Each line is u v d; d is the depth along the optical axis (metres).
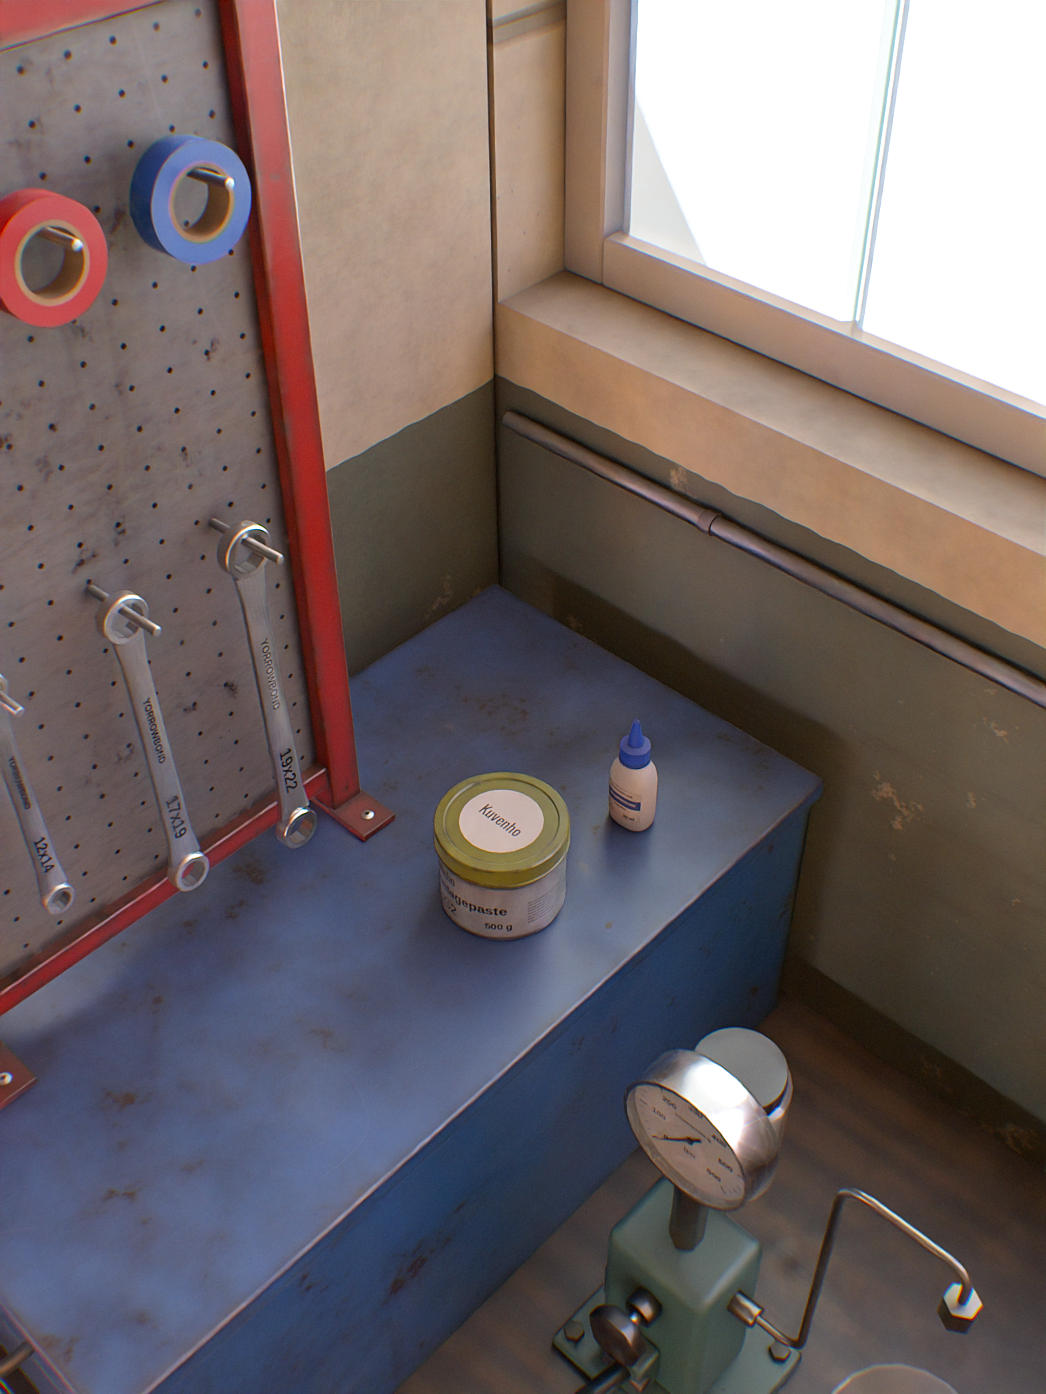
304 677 1.073
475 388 1.310
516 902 1.040
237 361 0.893
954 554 1.070
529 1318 1.161
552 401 1.295
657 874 1.113
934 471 1.091
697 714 1.240
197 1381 0.882
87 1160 0.939
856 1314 1.161
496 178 1.209
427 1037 1.008
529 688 1.264
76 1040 1.006
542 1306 1.168
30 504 0.829
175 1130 0.955
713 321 1.230
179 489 0.905
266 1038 1.007
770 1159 0.914
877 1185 1.243
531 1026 1.014
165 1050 1.000
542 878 1.037
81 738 0.938
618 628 1.385
